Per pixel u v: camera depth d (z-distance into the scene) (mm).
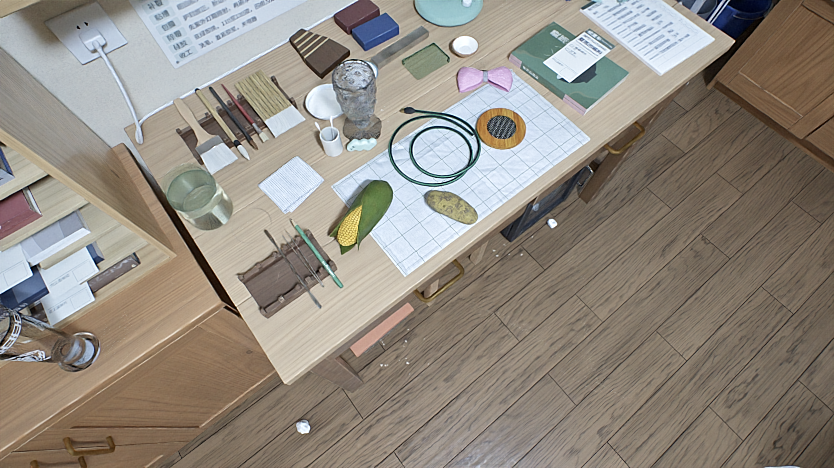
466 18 998
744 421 1350
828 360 1422
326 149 848
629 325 1474
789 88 1620
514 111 910
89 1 708
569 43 960
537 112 907
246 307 746
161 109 920
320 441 1339
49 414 708
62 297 739
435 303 1512
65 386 725
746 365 1418
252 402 1387
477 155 856
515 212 843
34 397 719
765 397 1378
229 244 795
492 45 988
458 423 1356
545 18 1025
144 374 805
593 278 1543
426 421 1359
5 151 547
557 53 948
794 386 1390
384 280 764
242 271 773
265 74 921
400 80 949
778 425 1345
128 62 819
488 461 1313
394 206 821
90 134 819
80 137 740
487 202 823
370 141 851
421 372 1420
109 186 705
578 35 998
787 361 1422
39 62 728
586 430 1344
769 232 1609
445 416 1365
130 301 784
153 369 812
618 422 1353
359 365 1430
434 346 1453
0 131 472
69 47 732
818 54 1490
